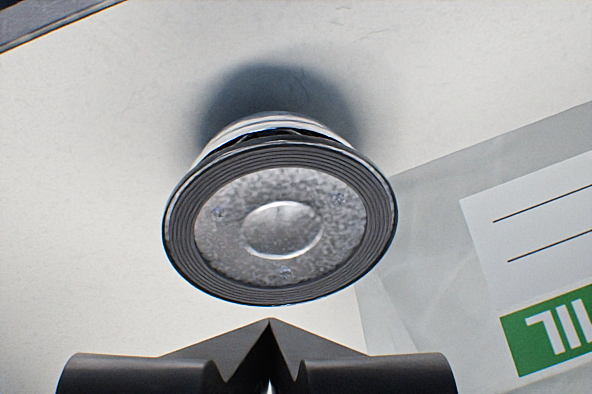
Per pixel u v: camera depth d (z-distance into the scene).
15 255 0.358
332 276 0.308
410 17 0.296
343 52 0.304
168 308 0.395
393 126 0.332
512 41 0.309
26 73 0.293
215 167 0.263
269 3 0.286
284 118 0.285
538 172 0.316
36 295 0.378
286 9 0.288
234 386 0.127
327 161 0.267
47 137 0.315
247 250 0.295
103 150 0.323
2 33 0.291
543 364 0.262
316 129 0.279
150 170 0.333
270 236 0.291
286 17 0.291
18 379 0.424
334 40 0.300
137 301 0.389
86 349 0.411
